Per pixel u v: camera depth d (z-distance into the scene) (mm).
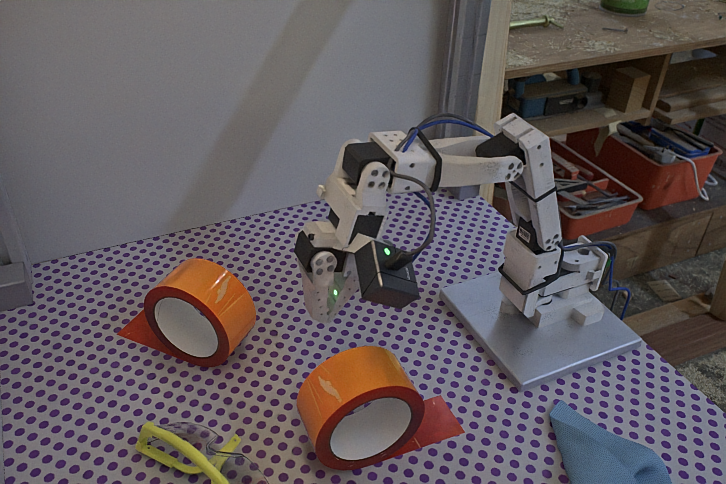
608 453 594
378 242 499
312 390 566
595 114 1778
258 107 838
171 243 867
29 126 730
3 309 751
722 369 1853
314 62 837
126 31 719
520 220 674
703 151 2047
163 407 649
